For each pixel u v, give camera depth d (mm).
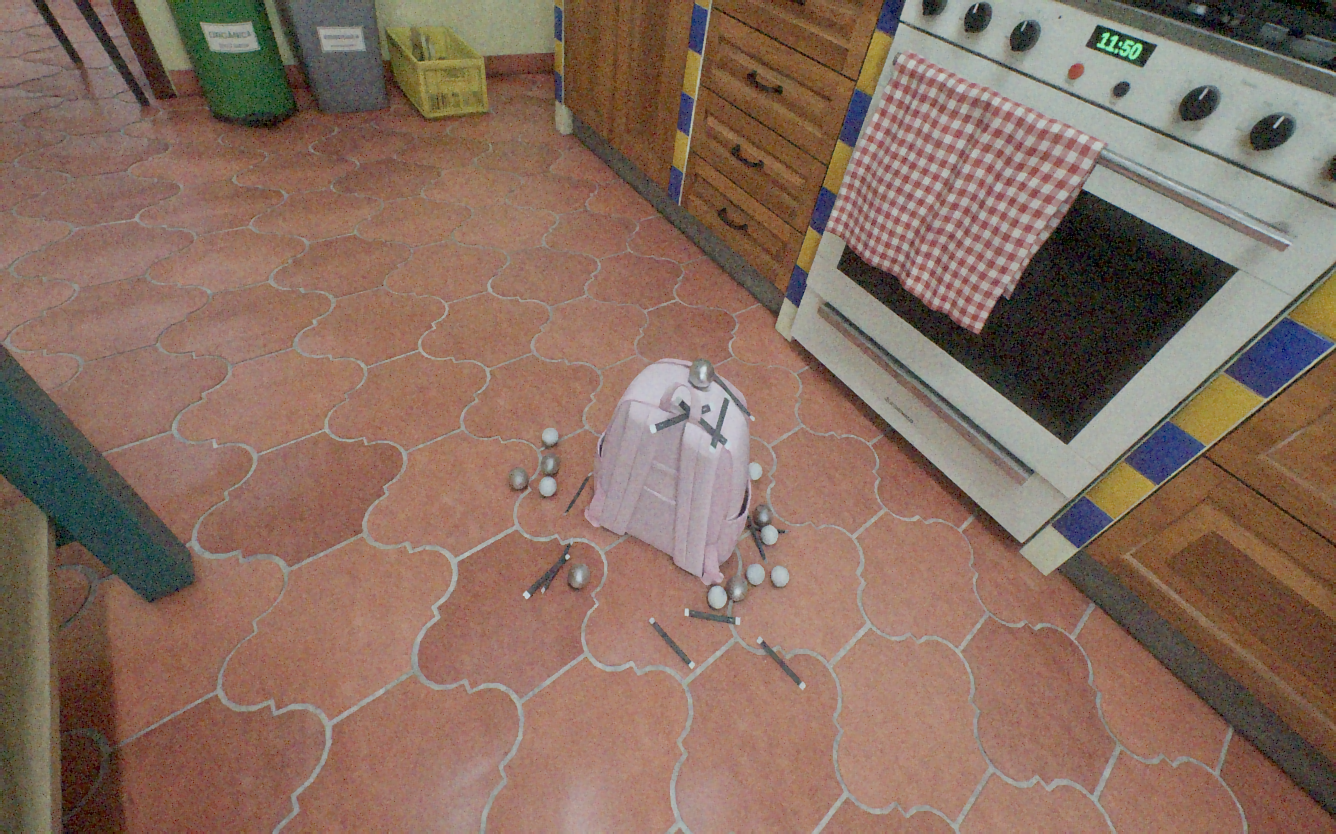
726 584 1060
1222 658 977
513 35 2567
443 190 1846
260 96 1882
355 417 1174
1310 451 804
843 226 1211
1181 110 748
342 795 754
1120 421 946
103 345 1190
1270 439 832
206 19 1696
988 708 984
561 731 849
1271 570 883
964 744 936
